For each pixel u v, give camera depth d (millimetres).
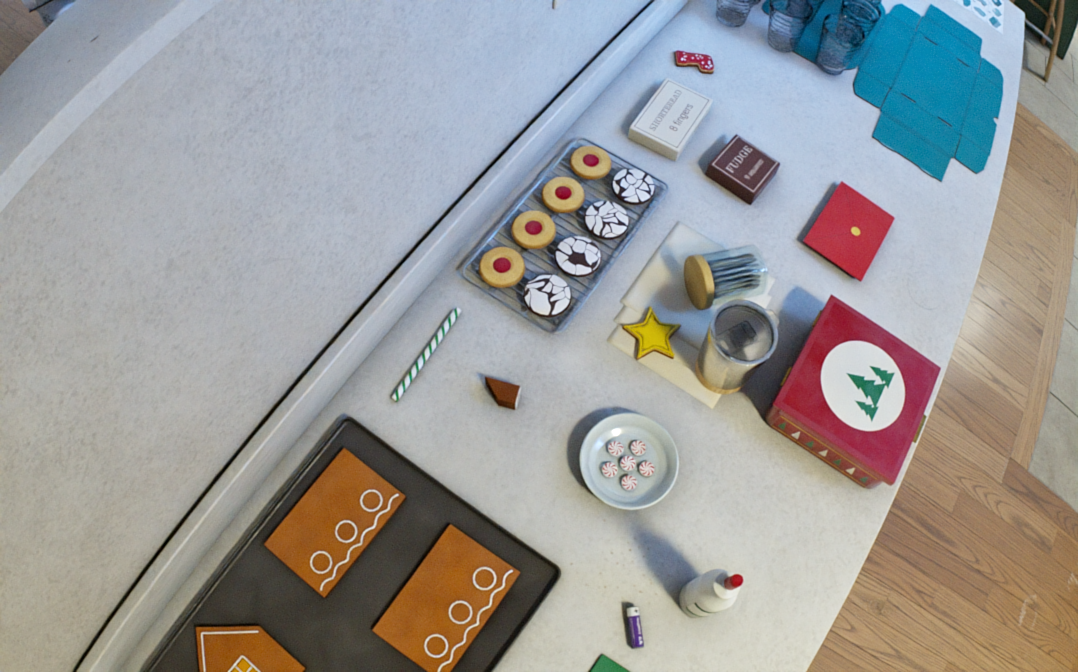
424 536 852
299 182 671
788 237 1055
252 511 860
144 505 709
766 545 858
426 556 842
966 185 1122
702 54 1207
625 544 858
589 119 1141
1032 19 2511
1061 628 1457
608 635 810
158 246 546
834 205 1066
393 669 782
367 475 874
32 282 436
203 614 796
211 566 827
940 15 1338
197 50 467
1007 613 1501
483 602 813
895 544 1599
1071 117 2333
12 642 556
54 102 382
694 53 1207
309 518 848
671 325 974
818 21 1280
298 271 754
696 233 1051
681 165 1106
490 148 997
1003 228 2028
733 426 925
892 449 844
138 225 512
